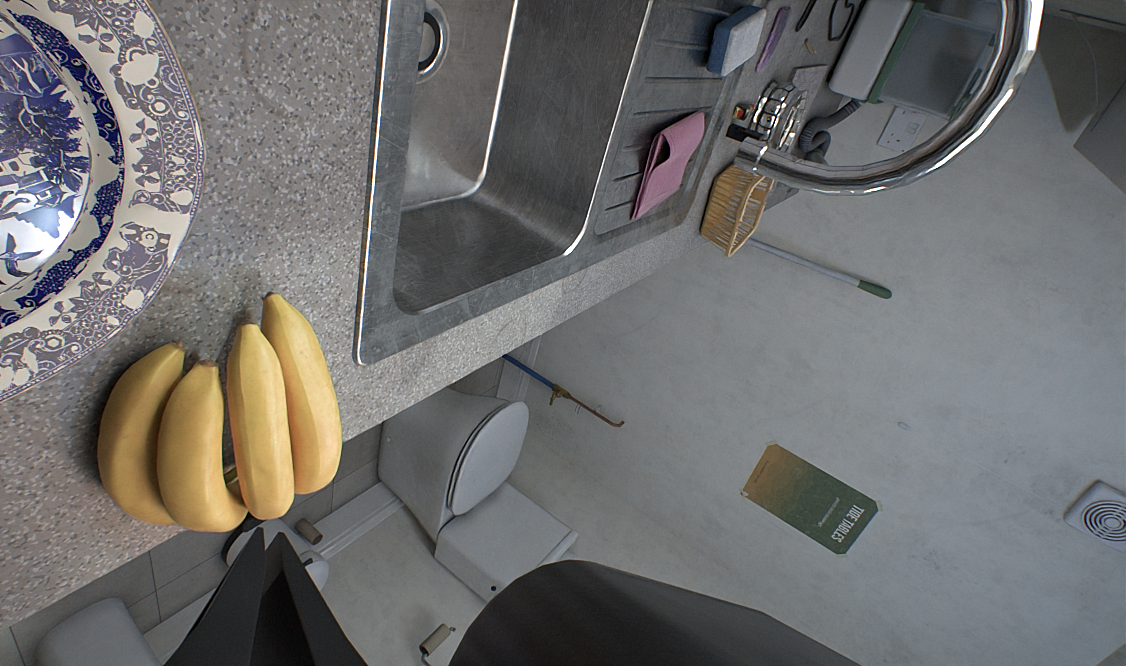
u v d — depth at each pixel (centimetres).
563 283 84.1
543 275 77.5
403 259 67.1
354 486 237.1
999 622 202.4
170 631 184.4
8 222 28.8
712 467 246.8
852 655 237.8
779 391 220.3
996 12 155.0
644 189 90.4
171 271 37.3
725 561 258.1
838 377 206.8
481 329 71.8
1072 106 152.6
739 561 254.0
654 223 101.2
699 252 220.7
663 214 103.4
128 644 157.5
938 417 193.0
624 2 68.5
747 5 88.8
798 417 219.3
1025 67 38.4
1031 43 37.7
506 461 227.1
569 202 80.9
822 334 205.2
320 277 47.3
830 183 46.3
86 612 159.1
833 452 216.1
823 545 229.7
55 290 31.2
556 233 81.8
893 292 188.9
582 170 78.3
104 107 29.1
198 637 11.2
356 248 49.0
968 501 195.9
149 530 45.7
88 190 30.9
